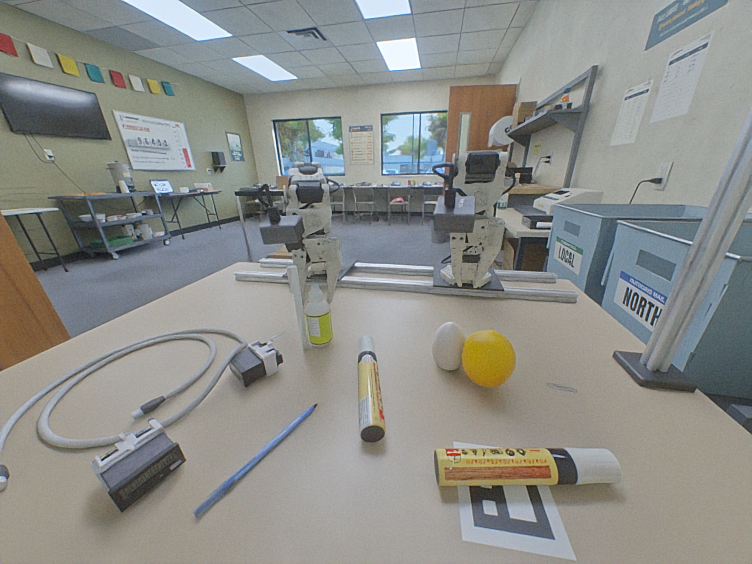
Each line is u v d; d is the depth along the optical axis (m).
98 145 3.613
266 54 4.118
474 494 0.221
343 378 0.349
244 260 3.368
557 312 0.501
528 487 0.225
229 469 0.243
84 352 0.407
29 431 0.281
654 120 1.243
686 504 0.211
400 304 0.541
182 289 0.628
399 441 0.266
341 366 0.371
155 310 0.532
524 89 3.287
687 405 0.300
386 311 0.515
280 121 6.334
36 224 3.088
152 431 0.242
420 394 0.322
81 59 3.380
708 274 0.284
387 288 0.605
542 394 0.319
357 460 0.249
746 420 0.416
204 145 5.259
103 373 0.363
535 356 0.384
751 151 0.240
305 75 5.039
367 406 0.274
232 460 0.250
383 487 0.227
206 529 0.201
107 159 3.723
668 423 0.279
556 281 0.641
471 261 0.510
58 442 0.262
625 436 0.267
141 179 4.173
